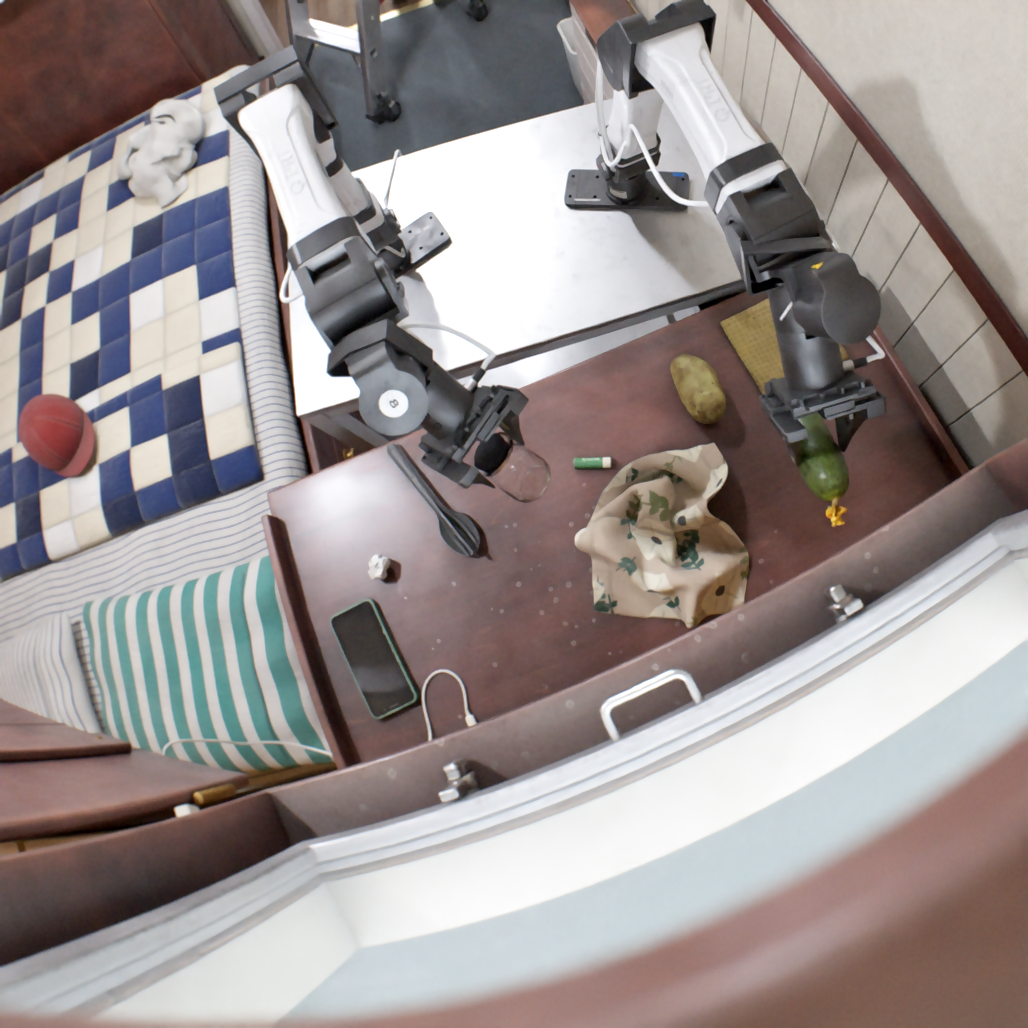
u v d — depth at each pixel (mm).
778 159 569
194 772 303
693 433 855
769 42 1107
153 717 697
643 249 979
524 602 727
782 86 1130
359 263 499
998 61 643
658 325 1580
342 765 570
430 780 352
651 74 607
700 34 592
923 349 1022
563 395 867
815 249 547
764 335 927
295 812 320
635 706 396
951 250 847
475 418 563
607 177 922
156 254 1240
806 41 993
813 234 575
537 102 2248
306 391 823
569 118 1100
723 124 569
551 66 2343
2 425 970
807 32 979
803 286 531
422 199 998
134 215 1288
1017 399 829
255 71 511
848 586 448
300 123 520
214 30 1773
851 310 508
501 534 767
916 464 850
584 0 1692
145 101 1535
